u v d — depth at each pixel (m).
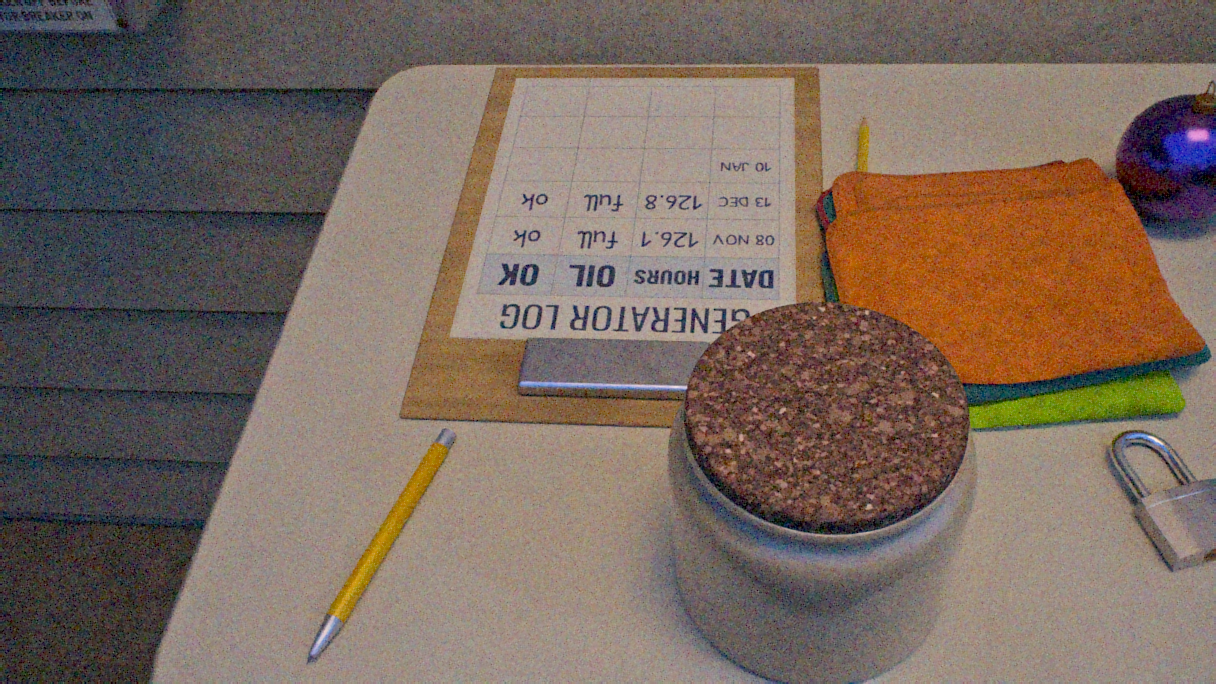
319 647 0.507
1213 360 0.587
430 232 0.691
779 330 0.457
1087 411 0.559
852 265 0.621
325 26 0.837
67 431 1.288
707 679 0.491
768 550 0.419
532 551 0.539
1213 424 0.561
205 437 1.272
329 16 0.831
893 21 0.792
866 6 0.786
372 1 0.819
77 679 1.316
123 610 1.372
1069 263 0.606
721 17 0.802
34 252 1.061
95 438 1.293
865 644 0.456
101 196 0.991
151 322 1.131
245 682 0.504
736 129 0.730
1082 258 0.607
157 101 0.913
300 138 0.925
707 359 0.449
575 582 0.526
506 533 0.546
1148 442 0.551
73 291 1.094
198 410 1.239
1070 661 0.486
